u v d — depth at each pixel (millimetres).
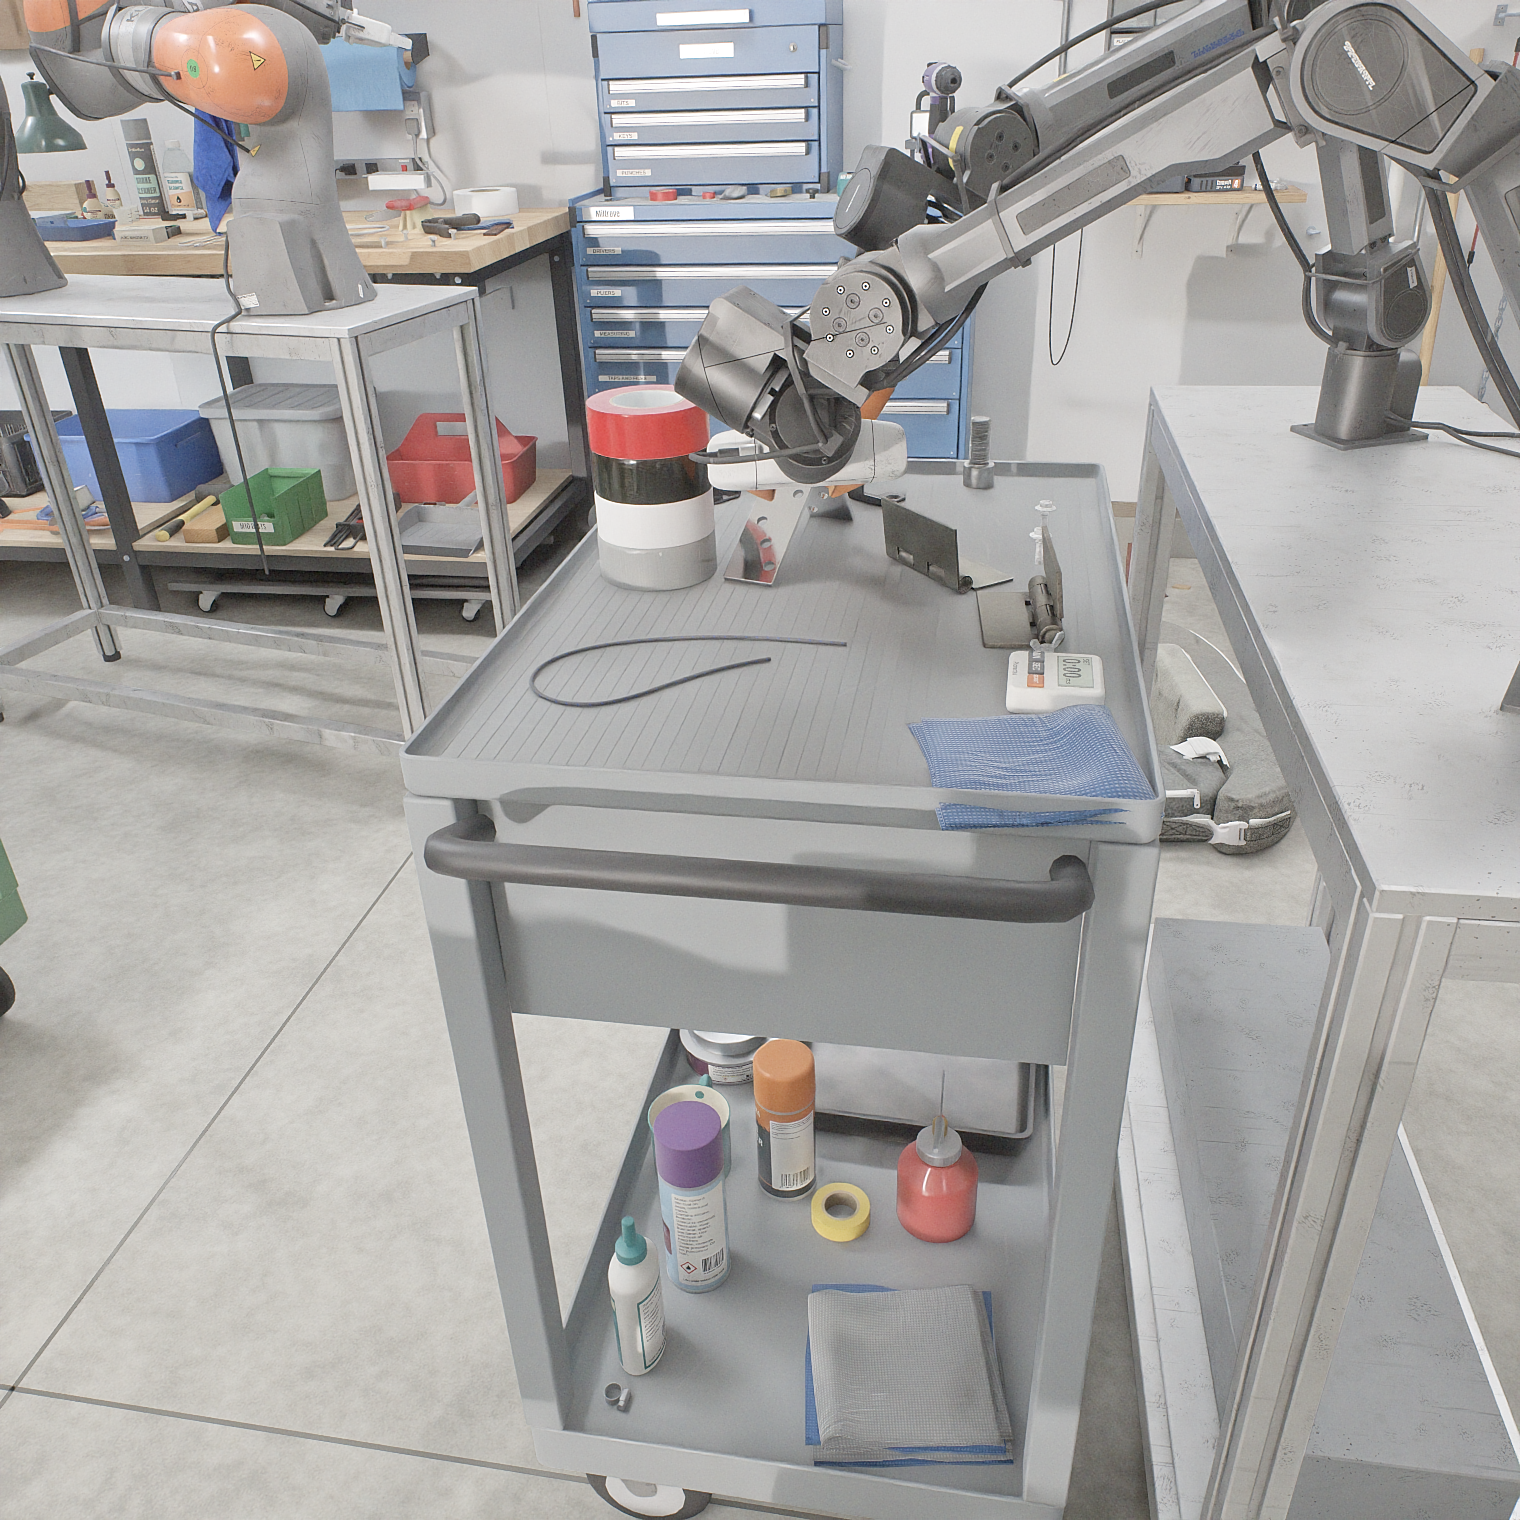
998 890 659
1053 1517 1042
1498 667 801
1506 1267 1462
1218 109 648
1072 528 1144
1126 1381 1354
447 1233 1554
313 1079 1796
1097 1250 885
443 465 3298
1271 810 2161
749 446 878
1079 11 2896
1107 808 715
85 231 2957
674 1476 1109
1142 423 3311
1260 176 1157
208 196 2926
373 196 3375
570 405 3470
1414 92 607
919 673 894
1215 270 3106
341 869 2260
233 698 2883
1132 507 3408
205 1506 1270
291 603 3377
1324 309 1219
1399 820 652
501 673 917
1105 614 974
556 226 3126
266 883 2229
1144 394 3275
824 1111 1437
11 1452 1326
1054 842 766
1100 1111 823
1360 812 660
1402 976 632
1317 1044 687
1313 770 721
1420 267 1148
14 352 2721
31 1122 1741
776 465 882
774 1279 1297
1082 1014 788
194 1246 1549
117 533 3161
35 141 2817
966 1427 1121
